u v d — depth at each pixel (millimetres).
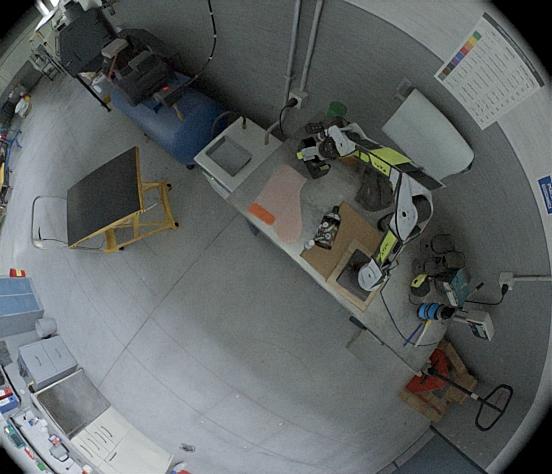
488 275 534
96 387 1358
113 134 1663
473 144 313
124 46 642
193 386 1400
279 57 593
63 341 1401
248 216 685
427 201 285
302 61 550
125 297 1481
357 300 641
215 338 1452
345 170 704
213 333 1456
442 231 679
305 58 528
